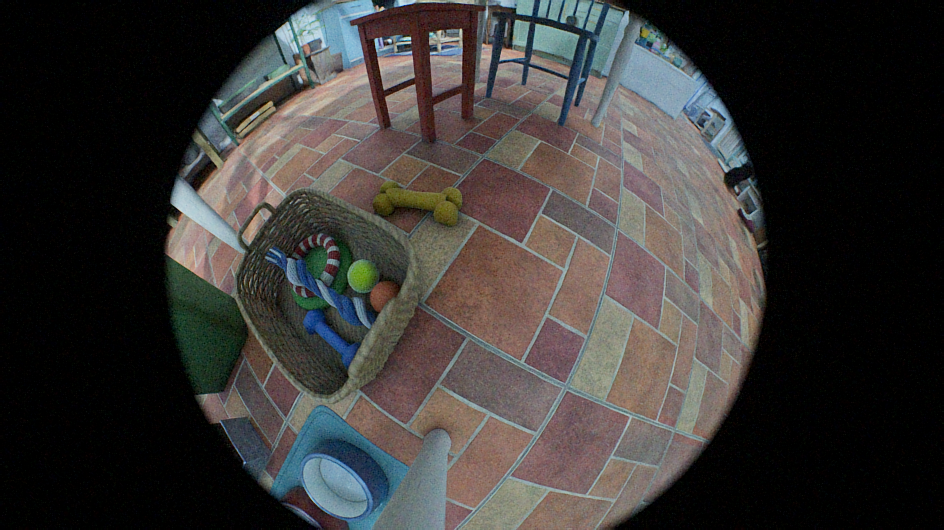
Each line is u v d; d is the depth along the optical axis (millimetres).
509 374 367
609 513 185
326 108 861
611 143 725
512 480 265
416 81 430
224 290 395
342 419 306
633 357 367
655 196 600
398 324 322
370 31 315
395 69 1133
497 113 743
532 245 481
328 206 384
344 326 387
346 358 314
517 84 949
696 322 389
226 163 759
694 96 1748
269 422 266
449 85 896
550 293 434
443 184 552
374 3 1068
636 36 305
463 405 340
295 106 996
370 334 211
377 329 214
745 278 459
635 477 223
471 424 324
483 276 447
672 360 351
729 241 557
